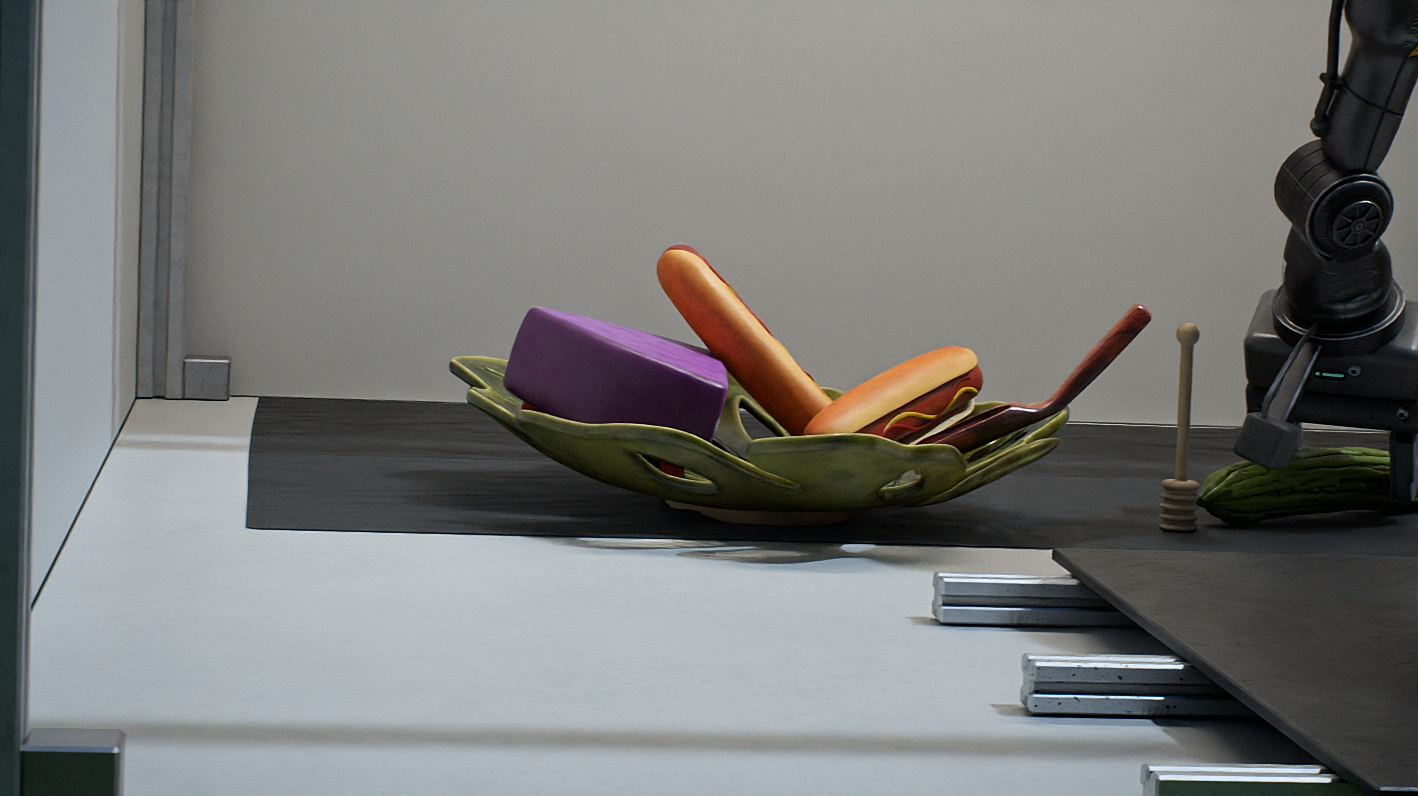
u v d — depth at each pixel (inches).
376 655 48.78
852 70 81.57
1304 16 82.84
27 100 36.33
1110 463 75.26
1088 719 46.52
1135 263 83.11
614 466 61.23
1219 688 46.92
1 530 36.90
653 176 81.28
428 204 80.67
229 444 71.71
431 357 81.16
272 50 79.72
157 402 78.71
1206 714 46.80
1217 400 83.83
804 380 66.76
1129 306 83.23
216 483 65.72
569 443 61.10
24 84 36.31
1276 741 45.61
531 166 80.87
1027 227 82.64
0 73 36.26
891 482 65.36
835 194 81.91
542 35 80.50
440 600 53.66
